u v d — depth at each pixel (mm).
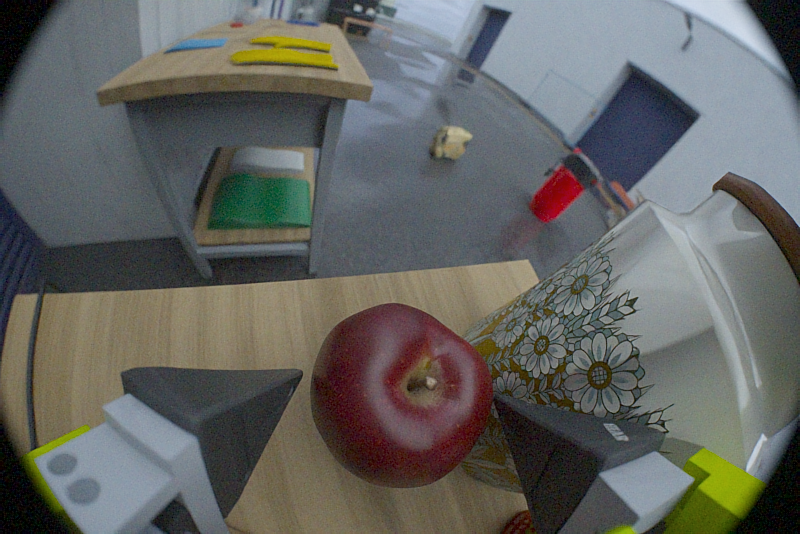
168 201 502
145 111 301
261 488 85
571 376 69
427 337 85
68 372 55
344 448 60
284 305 153
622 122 5906
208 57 328
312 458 106
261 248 845
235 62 316
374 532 87
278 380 65
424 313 96
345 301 171
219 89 318
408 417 64
